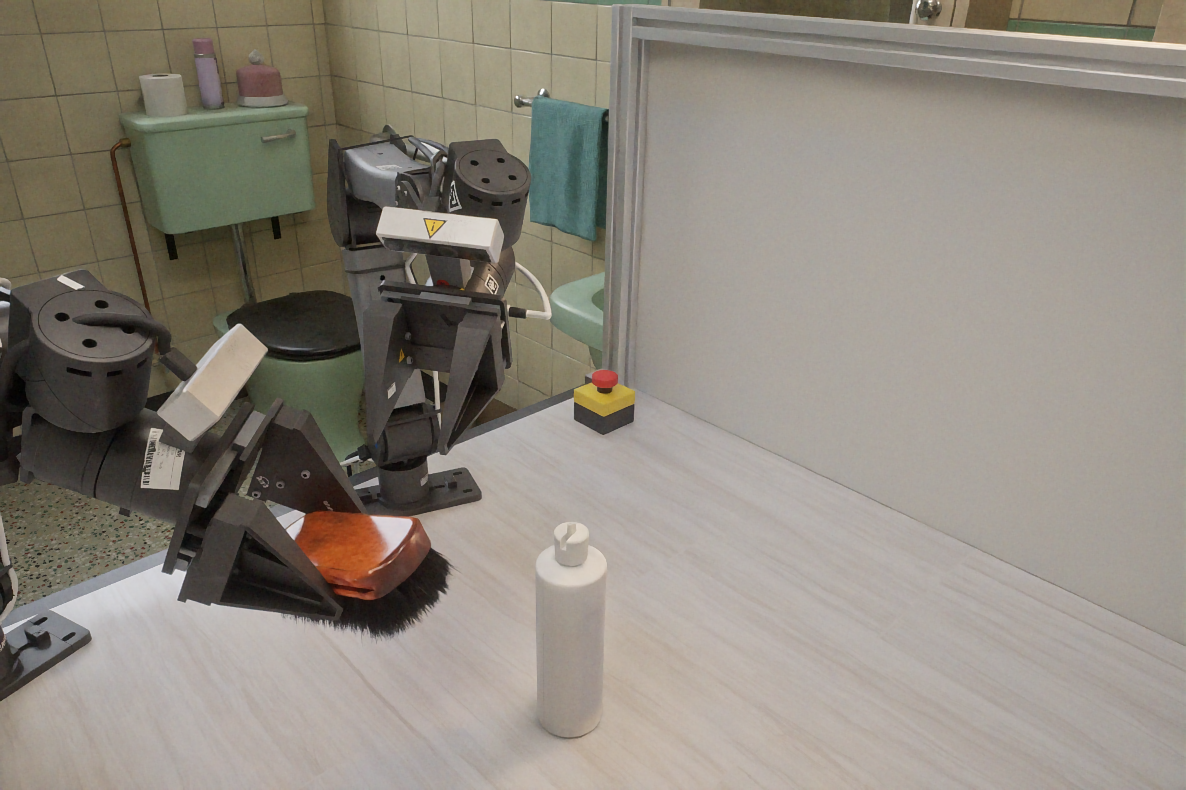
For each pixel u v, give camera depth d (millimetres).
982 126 920
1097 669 896
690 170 1228
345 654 892
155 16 2424
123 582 985
